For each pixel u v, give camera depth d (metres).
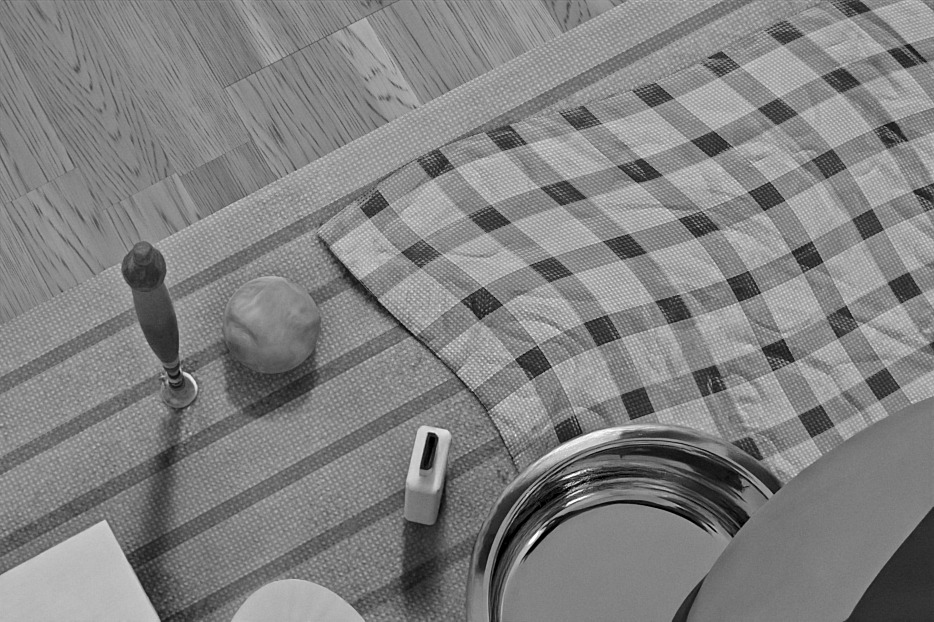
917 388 0.797
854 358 0.799
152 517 0.769
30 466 0.773
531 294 0.798
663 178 0.820
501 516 0.711
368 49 1.800
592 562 0.764
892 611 0.252
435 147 0.821
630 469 0.755
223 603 0.760
